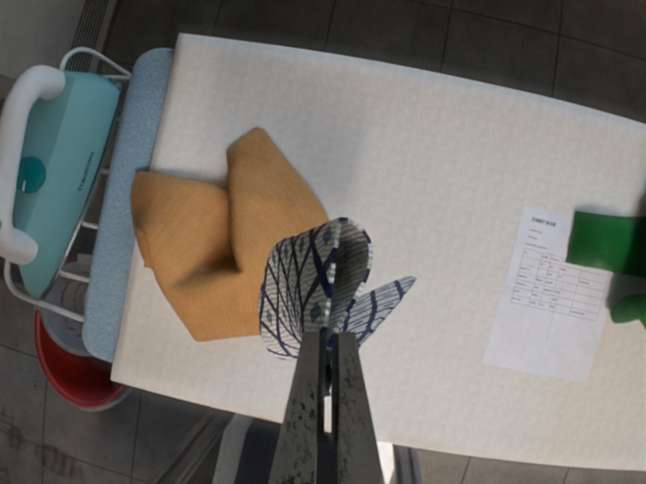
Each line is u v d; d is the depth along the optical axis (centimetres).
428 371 61.6
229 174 60.0
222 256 60.5
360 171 61.7
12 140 52.4
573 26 143.7
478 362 61.1
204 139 62.9
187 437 97.3
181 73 62.5
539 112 59.1
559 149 59.7
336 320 19.8
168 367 63.2
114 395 129.5
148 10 152.9
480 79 146.3
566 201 60.0
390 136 61.4
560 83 144.6
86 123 60.3
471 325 61.1
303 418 15.2
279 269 27.6
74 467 157.9
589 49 143.5
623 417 59.8
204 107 62.8
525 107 59.2
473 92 59.6
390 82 60.4
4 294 158.3
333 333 18.6
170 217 58.7
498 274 60.8
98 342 64.6
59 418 157.8
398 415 61.4
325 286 20.0
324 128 61.9
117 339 64.4
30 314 157.7
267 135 62.1
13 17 106.2
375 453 14.0
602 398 60.1
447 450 60.5
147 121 63.5
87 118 60.3
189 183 60.6
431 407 61.3
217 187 61.0
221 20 151.3
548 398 60.6
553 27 144.2
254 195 58.5
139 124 63.6
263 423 135.0
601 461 59.1
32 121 58.8
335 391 16.2
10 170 52.9
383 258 61.7
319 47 149.4
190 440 96.3
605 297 59.8
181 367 63.2
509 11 145.1
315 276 20.9
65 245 64.9
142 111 63.6
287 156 62.3
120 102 154.0
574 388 60.3
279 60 61.2
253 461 127.6
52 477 158.8
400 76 60.2
